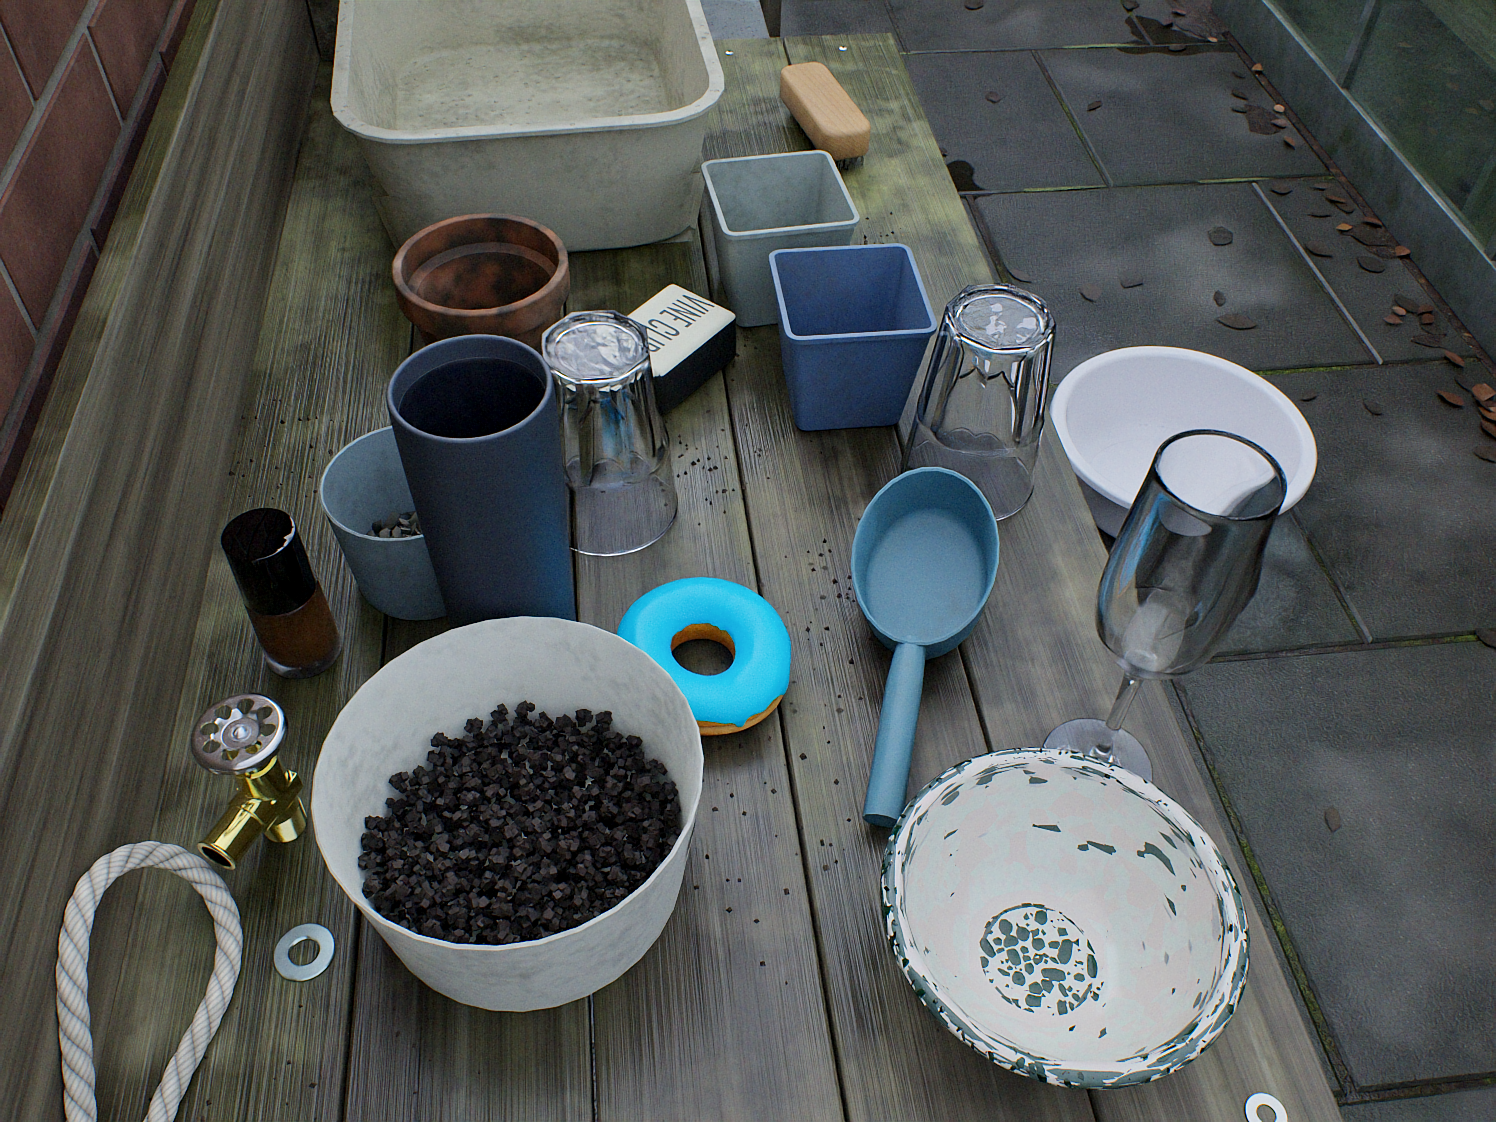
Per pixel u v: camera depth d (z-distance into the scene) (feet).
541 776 2.087
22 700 1.656
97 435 1.958
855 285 2.746
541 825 1.928
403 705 1.986
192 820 2.065
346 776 1.890
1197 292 7.801
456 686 2.043
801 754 2.166
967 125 9.094
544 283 2.720
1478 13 7.821
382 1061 1.812
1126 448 6.820
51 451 1.839
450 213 2.964
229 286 2.701
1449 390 7.223
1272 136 9.077
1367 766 5.512
